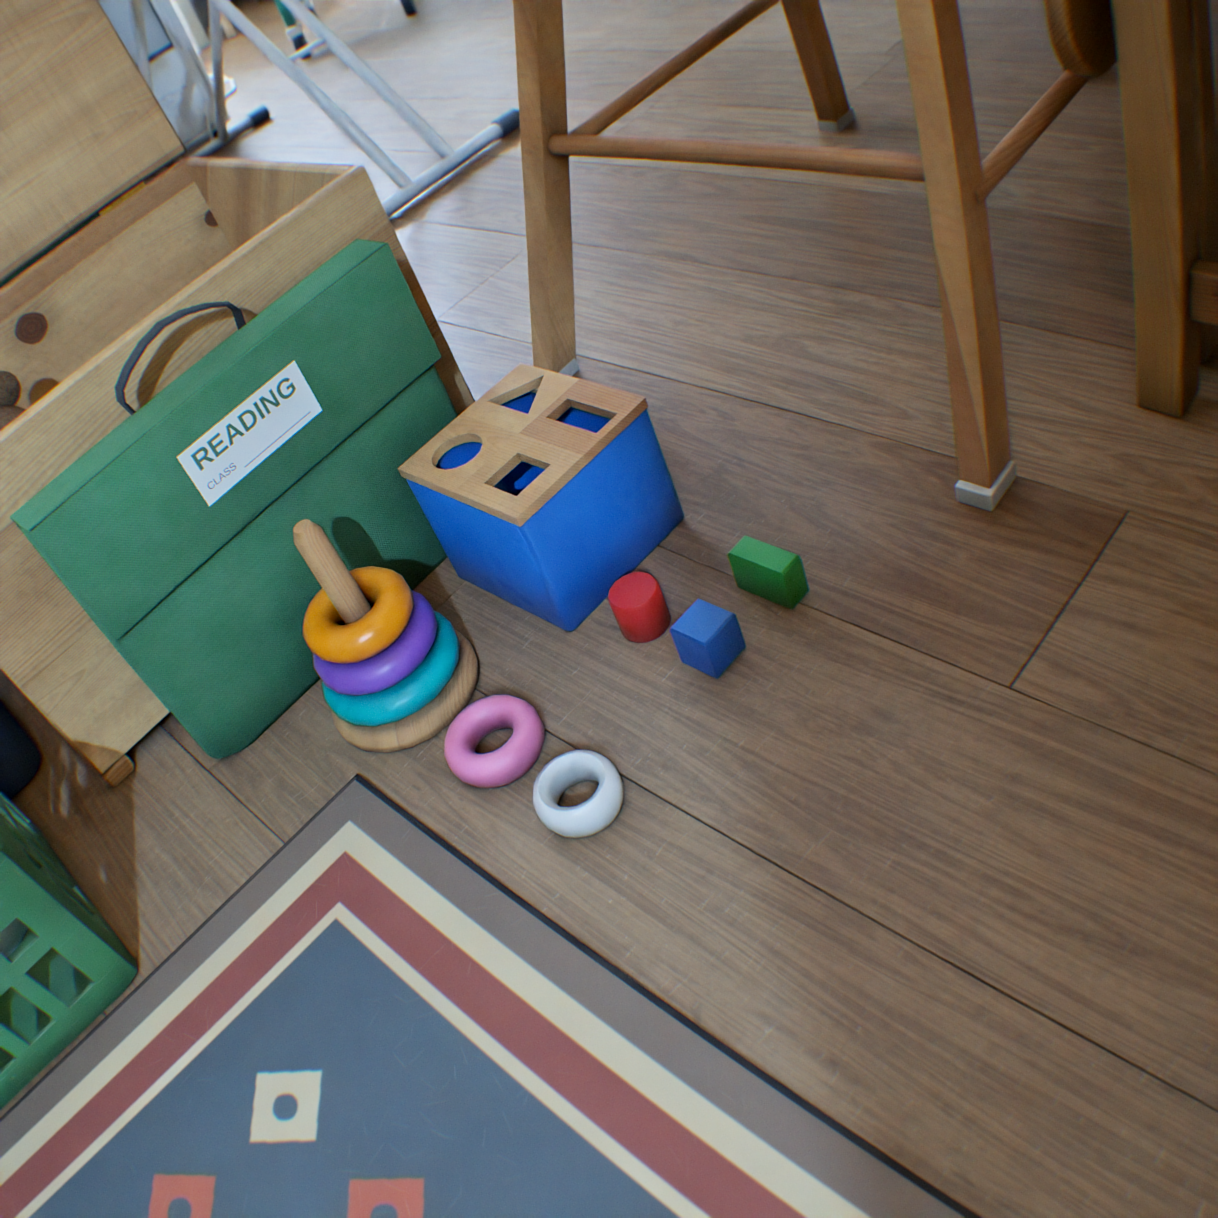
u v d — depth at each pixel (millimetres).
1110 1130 517
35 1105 761
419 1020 714
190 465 846
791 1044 622
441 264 1520
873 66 1528
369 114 2157
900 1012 611
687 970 681
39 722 1106
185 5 3283
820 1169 558
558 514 875
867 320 1091
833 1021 622
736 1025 643
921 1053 589
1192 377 837
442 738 897
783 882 700
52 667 916
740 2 1918
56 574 895
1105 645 731
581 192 1533
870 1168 548
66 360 1186
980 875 652
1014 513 846
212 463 858
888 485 919
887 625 817
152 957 836
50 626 904
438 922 766
